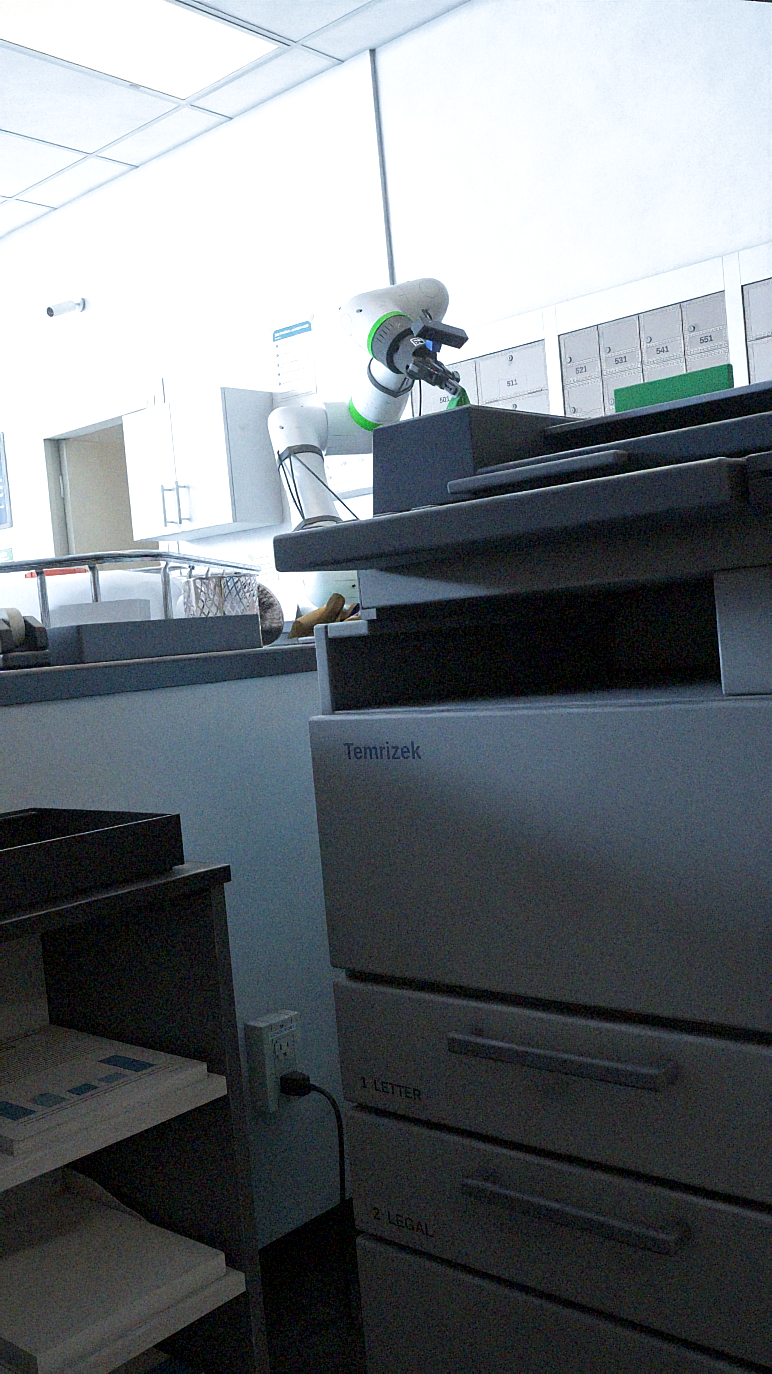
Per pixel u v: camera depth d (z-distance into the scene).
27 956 1.442
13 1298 1.205
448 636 1.436
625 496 0.905
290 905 1.779
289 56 4.534
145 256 5.447
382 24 4.359
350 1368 1.585
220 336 5.177
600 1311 1.124
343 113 4.636
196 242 5.224
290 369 4.927
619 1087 1.072
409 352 2.399
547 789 1.095
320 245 4.768
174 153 5.267
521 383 4.231
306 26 4.325
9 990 1.423
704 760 0.993
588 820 1.070
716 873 0.995
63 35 4.230
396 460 1.219
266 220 4.945
